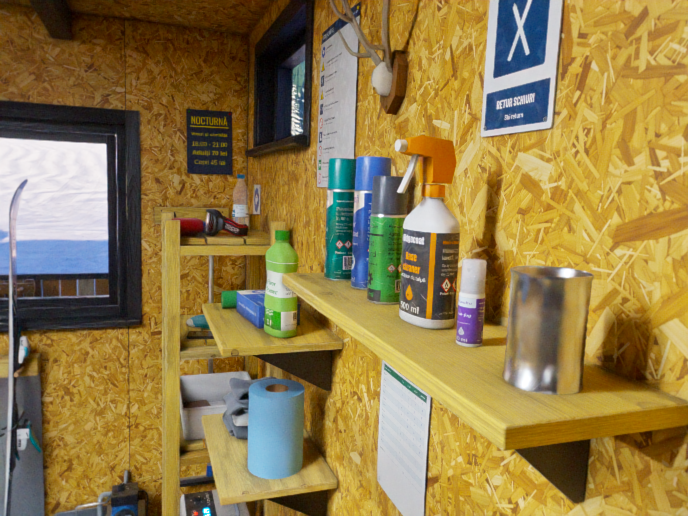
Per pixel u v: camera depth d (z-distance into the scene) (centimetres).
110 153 257.6
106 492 263.8
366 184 96.1
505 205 75.6
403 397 105.1
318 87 157.6
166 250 171.5
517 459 73.6
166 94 253.9
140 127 252.1
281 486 139.0
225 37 259.0
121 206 260.7
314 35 160.9
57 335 252.2
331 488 142.7
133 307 260.6
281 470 142.4
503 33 75.1
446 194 90.5
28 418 250.0
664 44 52.4
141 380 267.0
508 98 74.2
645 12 54.3
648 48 54.0
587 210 61.6
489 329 73.4
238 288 276.6
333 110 143.5
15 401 238.0
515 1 72.7
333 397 146.6
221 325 148.9
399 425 107.0
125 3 225.2
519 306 51.5
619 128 57.3
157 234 260.6
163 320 215.5
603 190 59.4
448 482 90.5
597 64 60.1
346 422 137.1
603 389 52.1
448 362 58.6
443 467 92.0
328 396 150.6
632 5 55.8
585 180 61.8
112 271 264.6
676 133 51.2
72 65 240.0
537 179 69.4
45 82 237.6
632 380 55.1
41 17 207.9
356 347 130.1
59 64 238.4
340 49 137.9
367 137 122.7
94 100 244.6
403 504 105.8
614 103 57.9
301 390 146.0
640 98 54.9
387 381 112.4
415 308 73.4
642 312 54.8
